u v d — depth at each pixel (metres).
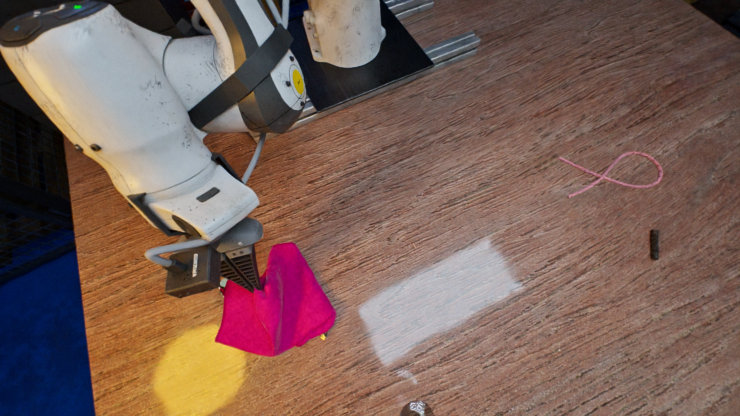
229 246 0.325
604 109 0.599
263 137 0.330
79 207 0.530
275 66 0.245
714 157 0.552
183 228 0.250
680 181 0.534
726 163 0.547
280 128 0.285
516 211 0.516
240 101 0.247
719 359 0.424
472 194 0.529
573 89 0.620
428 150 0.567
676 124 0.582
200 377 0.423
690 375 0.417
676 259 0.480
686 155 0.555
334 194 0.533
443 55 0.610
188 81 0.246
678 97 0.608
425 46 0.675
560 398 0.408
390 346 0.436
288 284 0.465
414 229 0.505
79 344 1.232
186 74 0.244
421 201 0.525
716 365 0.421
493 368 0.423
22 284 1.331
